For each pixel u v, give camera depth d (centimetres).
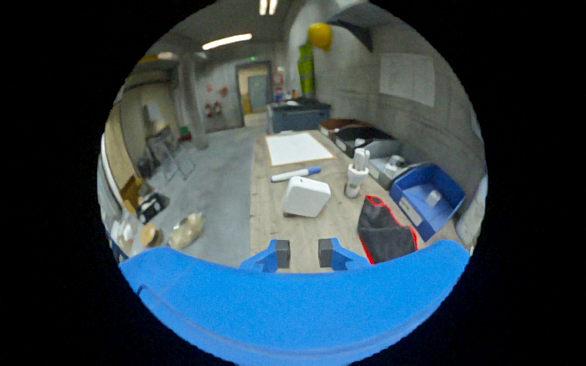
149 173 187.5
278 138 62.6
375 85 48.3
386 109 47.5
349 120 70.4
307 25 82.7
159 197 119.9
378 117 54.2
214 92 326.1
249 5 67.3
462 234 11.9
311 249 20.7
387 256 16.3
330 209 27.6
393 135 48.0
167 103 269.2
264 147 55.3
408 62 24.3
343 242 21.2
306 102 98.8
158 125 224.3
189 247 91.5
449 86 12.1
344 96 77.3
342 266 7.2
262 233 23.5
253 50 273.6
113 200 76.6
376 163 41.7
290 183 21.9
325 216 26.2
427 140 31.2
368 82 52.0
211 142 316.9
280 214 27.2
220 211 129.1
